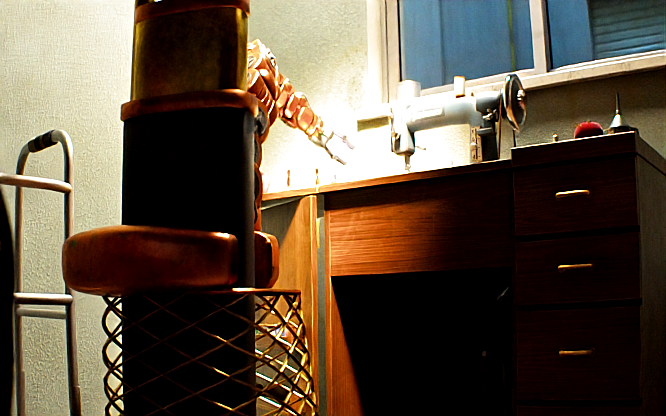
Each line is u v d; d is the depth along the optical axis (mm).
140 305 1407
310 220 1965
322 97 2642
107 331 1399
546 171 1586
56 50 2240
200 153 1401
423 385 2233
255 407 1410
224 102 1400
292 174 2703
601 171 1505
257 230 1653
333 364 1944
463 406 2143
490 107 1935
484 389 1734
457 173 1724
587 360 1492
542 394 1550
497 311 1784
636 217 1448
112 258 1341
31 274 2117
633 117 1943
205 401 1354
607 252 1484
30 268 2116
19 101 2117
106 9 2416
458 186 1744
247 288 1339
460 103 1994
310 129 2328
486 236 1689
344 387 1977
